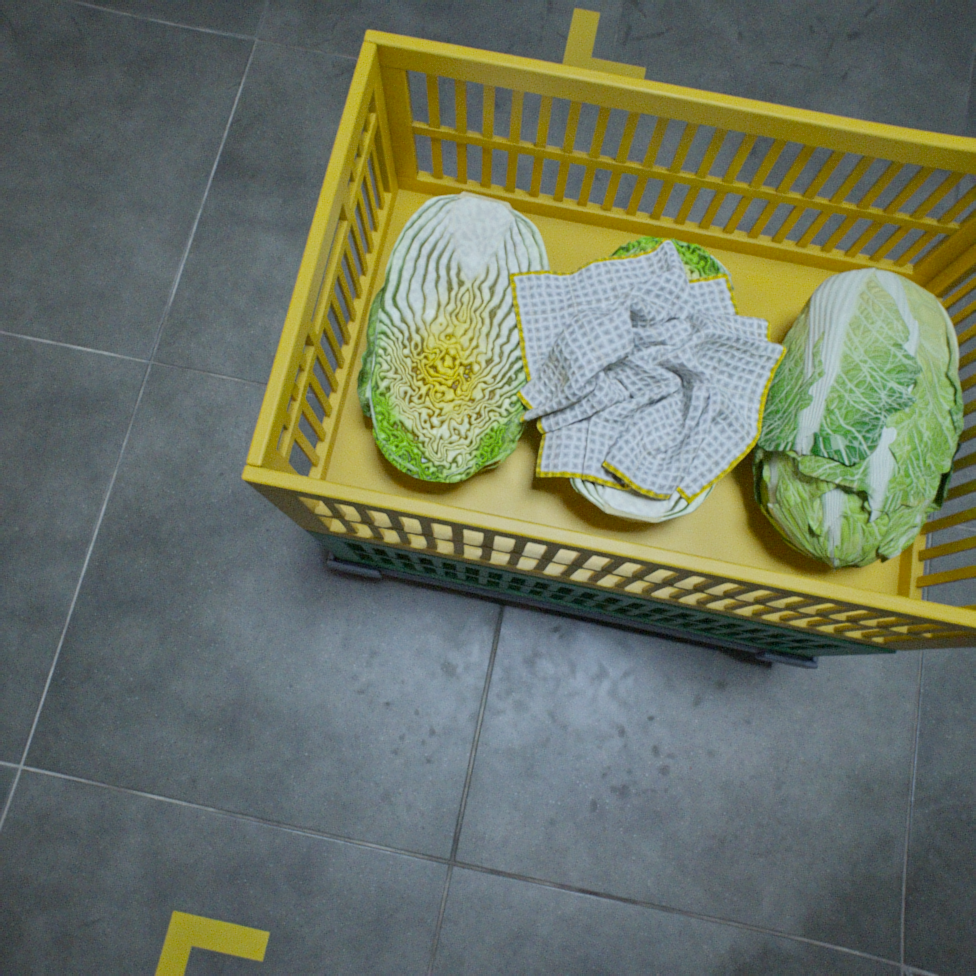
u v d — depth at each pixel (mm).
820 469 653
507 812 1062
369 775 1070
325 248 629
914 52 1346
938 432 657
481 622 1118
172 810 1056
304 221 1258
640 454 691
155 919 1026
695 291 750
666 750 1083
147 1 1348
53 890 1032
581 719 1090
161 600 1119
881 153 664
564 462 702
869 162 684
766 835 1059
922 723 1095
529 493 785
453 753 1078
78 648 1103
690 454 683
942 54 1345
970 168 662
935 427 656
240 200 1265
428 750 1078
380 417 711
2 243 1242
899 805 1070
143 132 1291
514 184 819
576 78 654
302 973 1014
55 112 1297
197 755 1073
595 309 693
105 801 1058
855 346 673
